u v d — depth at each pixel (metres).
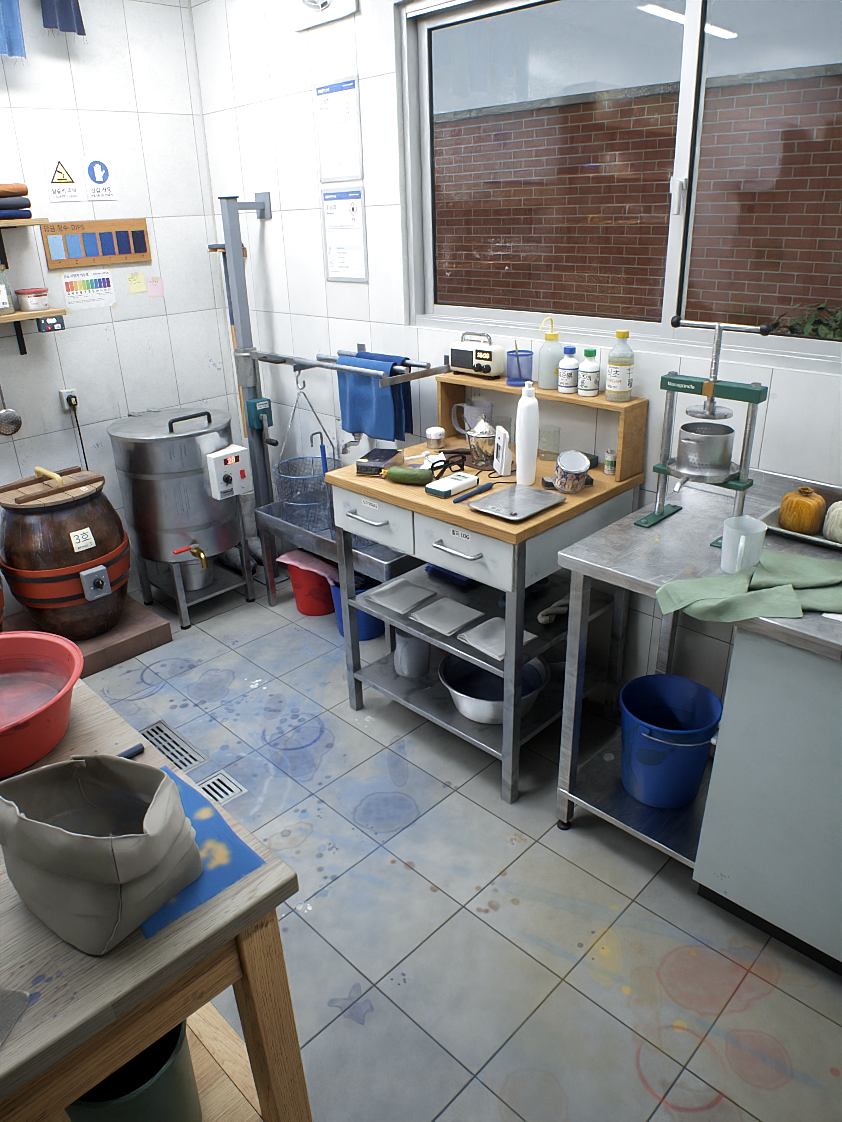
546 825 2.125
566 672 1.908
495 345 2.405
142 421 3.085
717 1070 1.481
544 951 1.755
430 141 2.481
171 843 0.884
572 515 1.995
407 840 2.091
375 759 2.410
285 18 2.654
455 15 2.257
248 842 1.028
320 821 2.166
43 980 0.837
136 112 2.983
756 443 1.967
